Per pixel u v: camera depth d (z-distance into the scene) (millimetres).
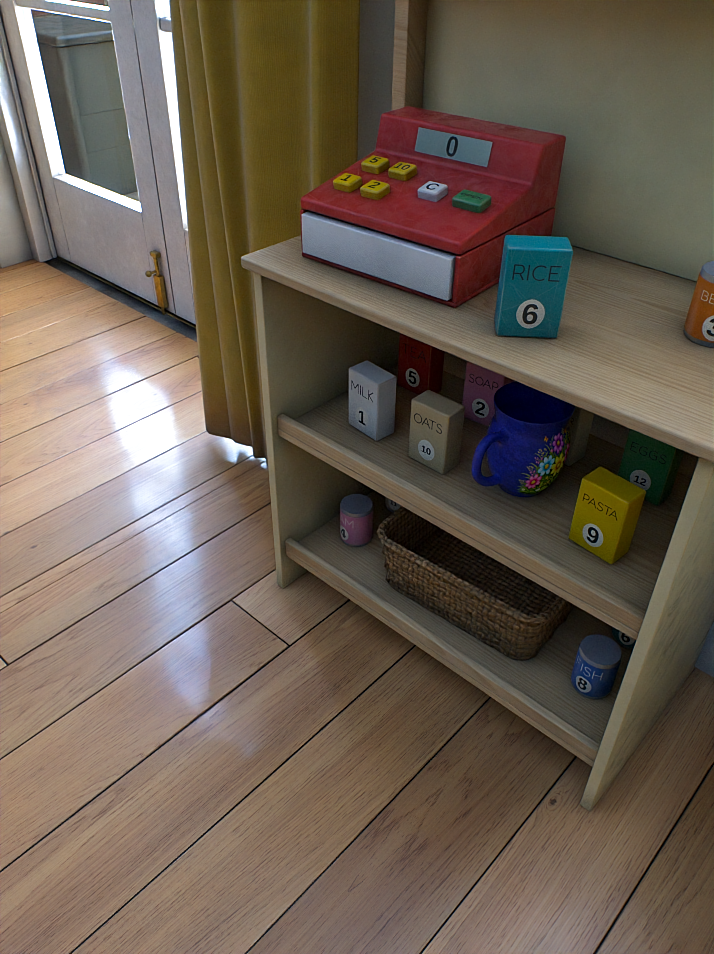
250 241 1196
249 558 1314
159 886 883
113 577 1276
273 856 911
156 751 1021
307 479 1178
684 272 867
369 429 1048
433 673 1125
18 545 1337
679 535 684
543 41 860
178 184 1775
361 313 817
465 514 898
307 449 1046
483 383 1046
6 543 1341
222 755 1017
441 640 1044
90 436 1604
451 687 1105
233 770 1000
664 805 963
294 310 1000
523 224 849
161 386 1765
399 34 939
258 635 1179
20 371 1816
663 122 812
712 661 1108
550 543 888
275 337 995
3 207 2232
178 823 943
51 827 937
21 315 2052
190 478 1491
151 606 1226
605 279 868
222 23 1033
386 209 830
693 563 747
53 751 1019
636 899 873
